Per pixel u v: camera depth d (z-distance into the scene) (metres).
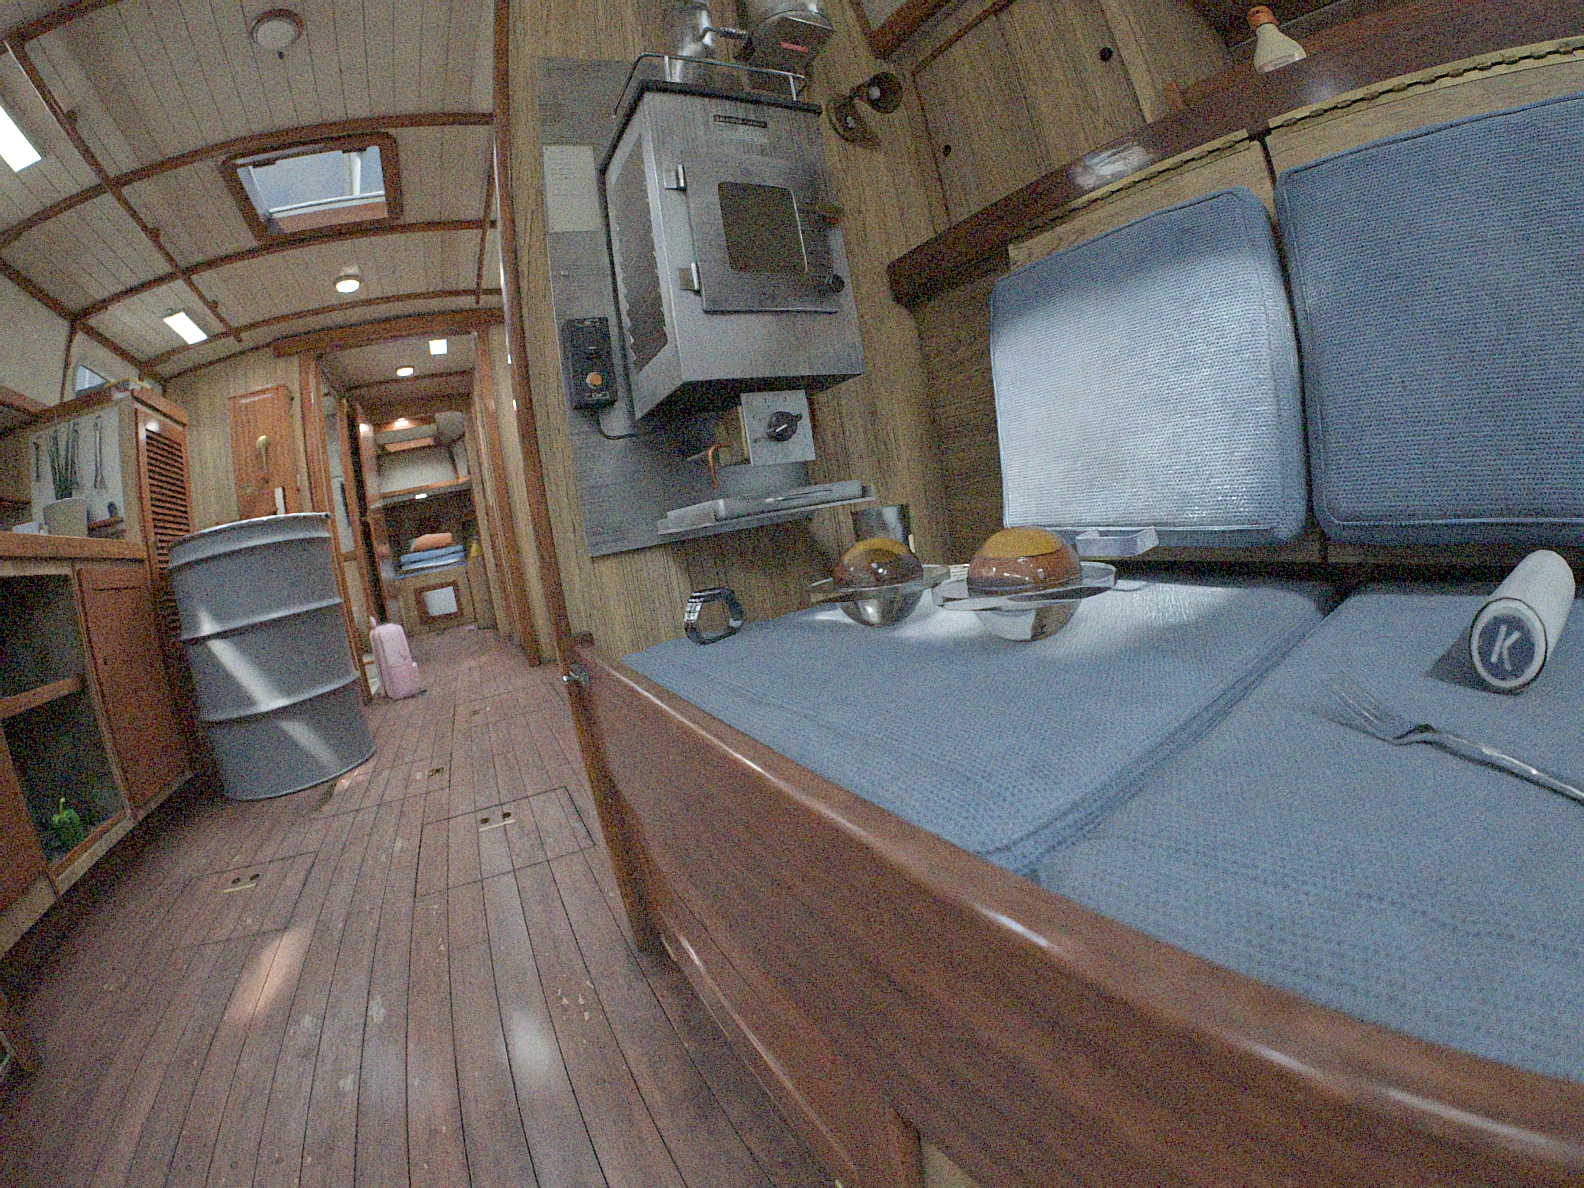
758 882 0.324
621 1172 0.446
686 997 0.714
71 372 1.335
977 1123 0.178
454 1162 0.438
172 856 1.122
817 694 0.451
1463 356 0.272
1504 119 0.182
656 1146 0.479
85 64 0.504
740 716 0.454
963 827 0.257
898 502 1.018
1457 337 0.274
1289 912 0.139
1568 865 0.084
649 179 0.599
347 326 2.650
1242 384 0.448
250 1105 0.447
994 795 0.274
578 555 0.779
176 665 1.549
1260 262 0.421
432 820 1.352
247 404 2.327
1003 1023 0.159
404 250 2.128
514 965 0.797
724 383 0.656
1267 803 0.192
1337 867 0.144
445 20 1.025
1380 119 0.312
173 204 1.170
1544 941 0.072
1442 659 0.247
